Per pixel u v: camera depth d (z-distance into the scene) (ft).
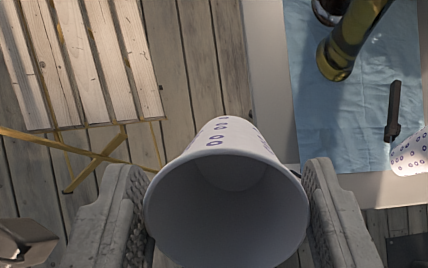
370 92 1.165
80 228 0.242
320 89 1.097
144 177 0.333
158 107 1.713
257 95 1.027
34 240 0.415
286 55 1.050
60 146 1.665
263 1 1.012
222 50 3.241
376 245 4.048
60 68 1.573
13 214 2.745
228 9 3.233
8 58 1.510
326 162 0.331
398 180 1.238
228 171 0.558
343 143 1.142
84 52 1.596
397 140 1.219
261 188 0.569
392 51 1.185
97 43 1.608
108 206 0.259
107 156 2.029
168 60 3.078
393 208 4.102
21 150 2.736
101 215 0.251
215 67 3.229
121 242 0.246
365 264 0.249
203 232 0.465
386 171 1.216
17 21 1.508
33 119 1.558
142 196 0.326
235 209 0.556
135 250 0.286
